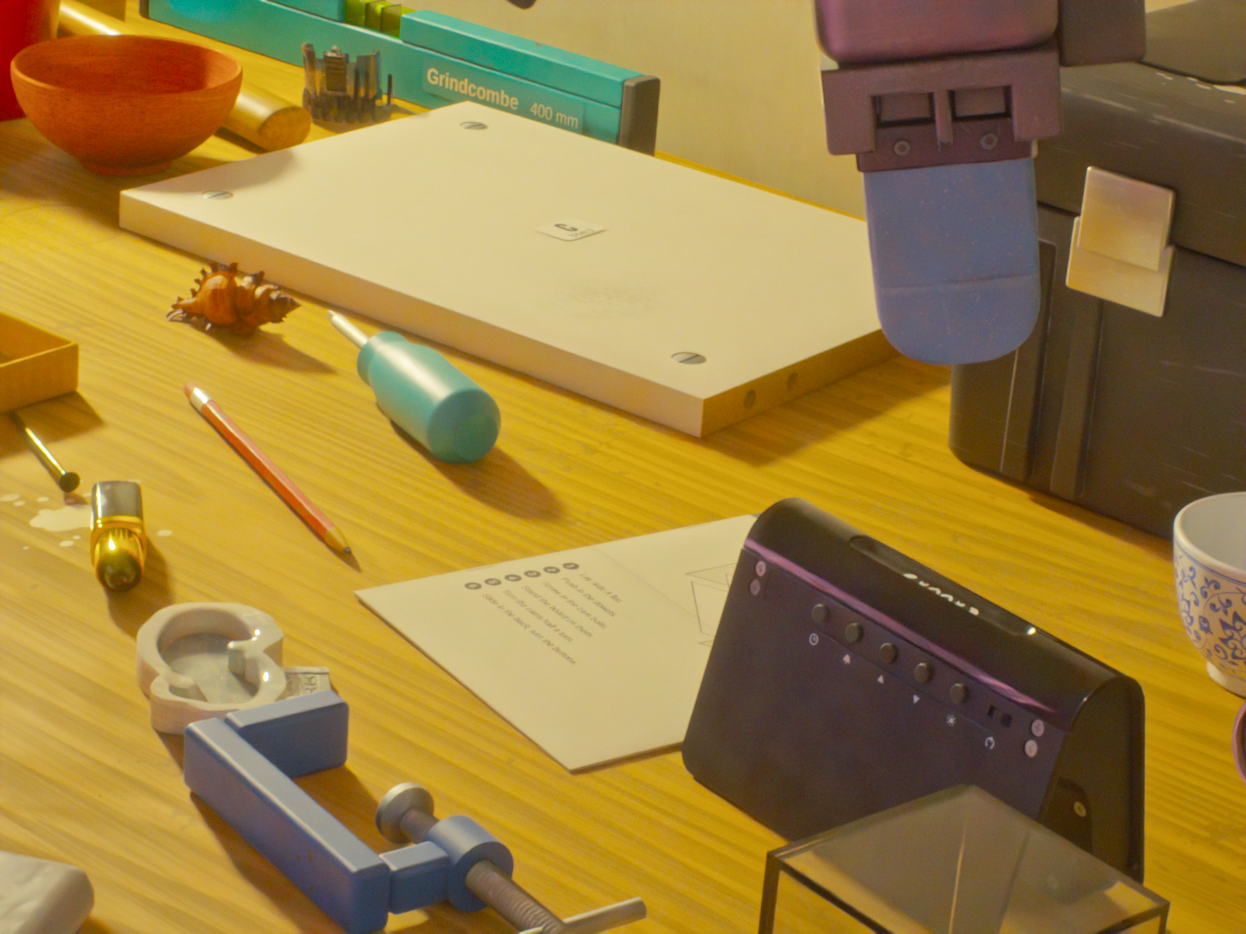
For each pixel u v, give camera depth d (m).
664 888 0.942
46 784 0.971
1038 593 1.168
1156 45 1.238
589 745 1.021
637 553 1.168
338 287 1.401
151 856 0.935
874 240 0.705
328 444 1.251
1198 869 0.978
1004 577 1.180
